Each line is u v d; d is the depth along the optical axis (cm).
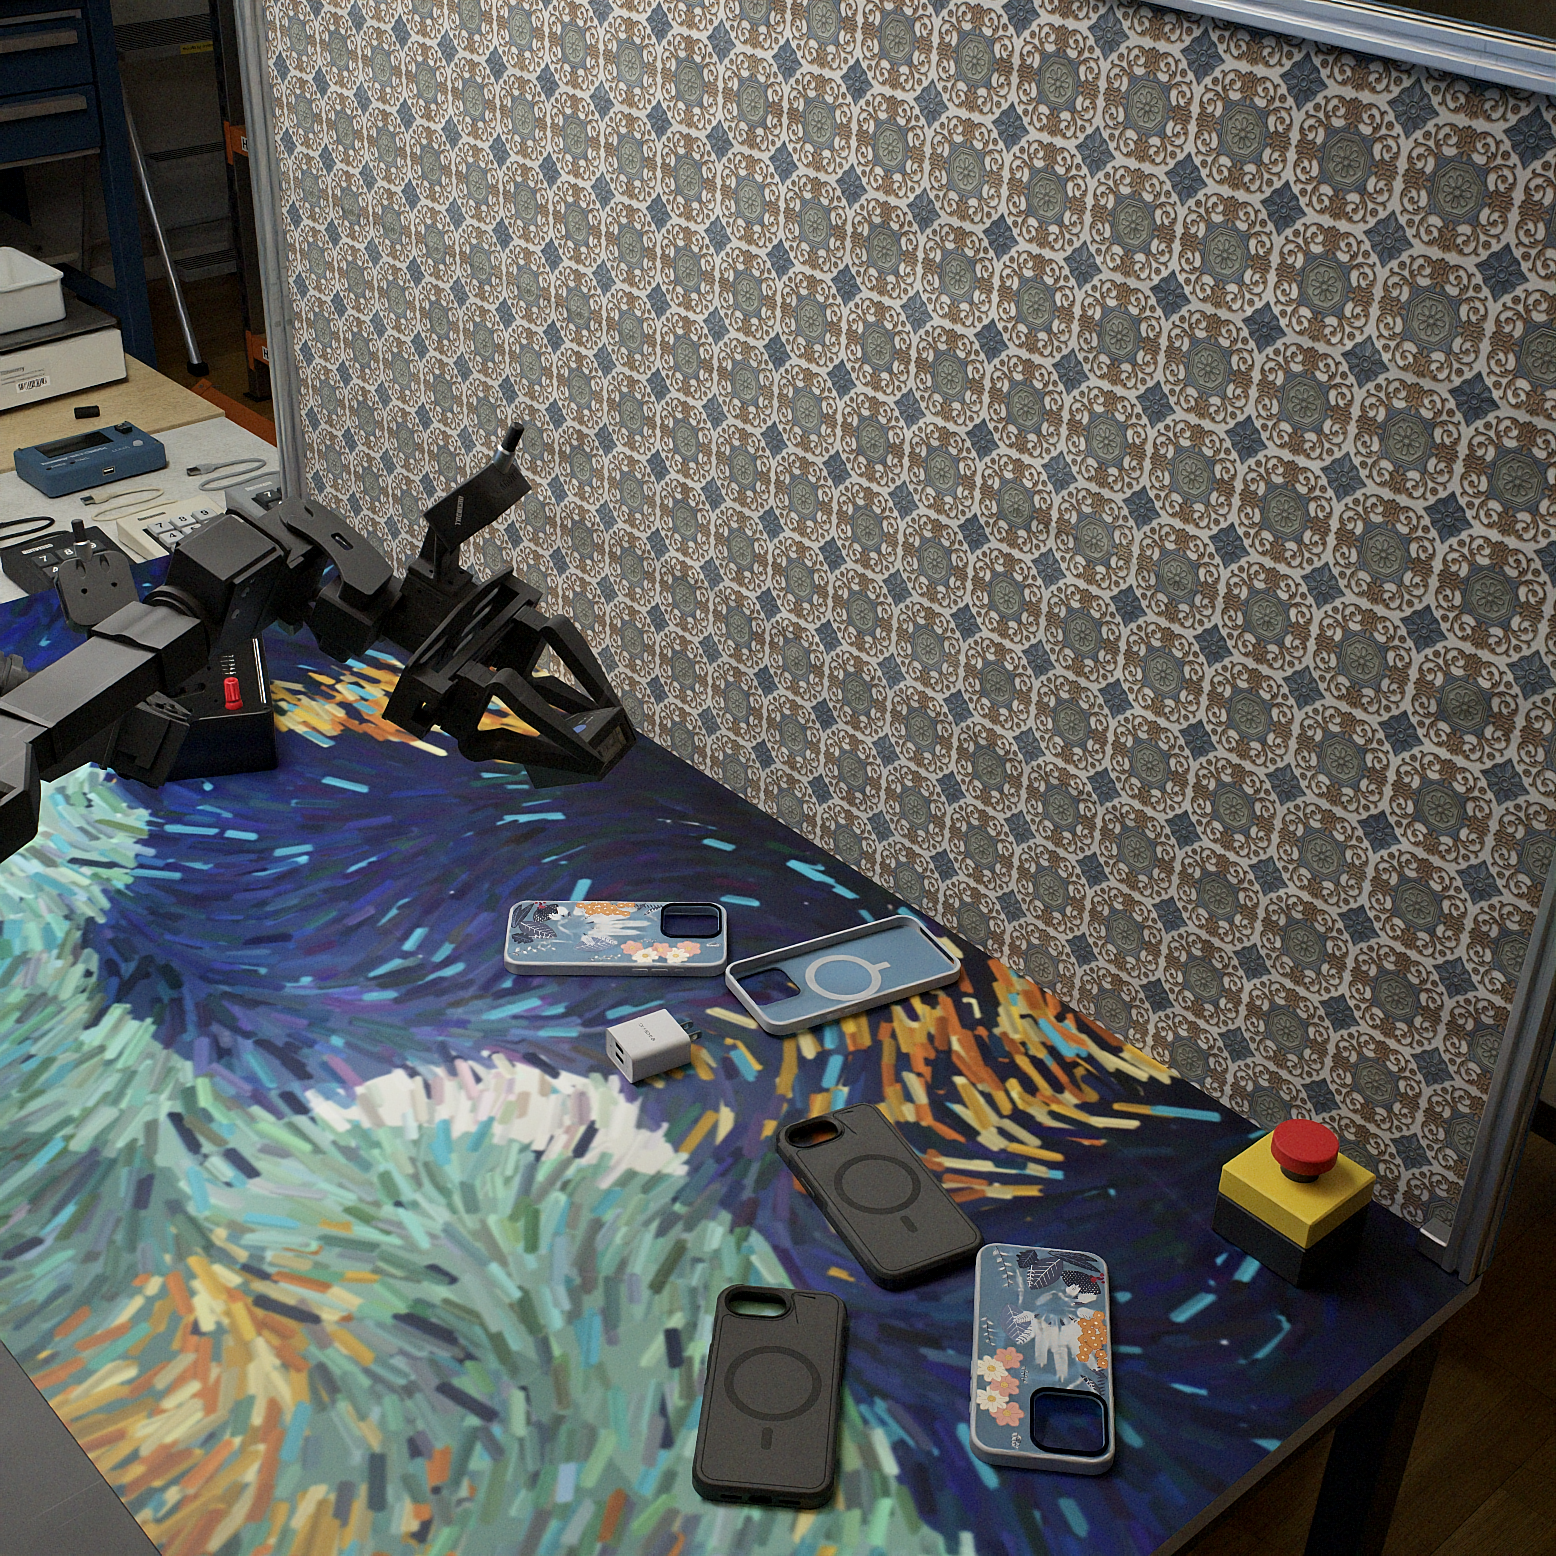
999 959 156.0
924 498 145.4
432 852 166.0
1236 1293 127.9
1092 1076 145.0
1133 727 137.5
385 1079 142.4
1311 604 123.2
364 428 202.0
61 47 423.7
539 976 152.7
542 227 168.9
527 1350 122.3
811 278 146.7
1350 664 122.5
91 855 164.1
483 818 170.4
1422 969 126.0
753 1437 115.9
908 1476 115.4
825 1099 142.1
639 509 171.8
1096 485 132.9
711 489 163.5
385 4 175.3
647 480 169.6
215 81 520.3
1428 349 111.7
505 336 178.2
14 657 132.8
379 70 179.3
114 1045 144.6
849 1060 145.7
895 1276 126.8
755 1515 112.8
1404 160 109.1
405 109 178.2
